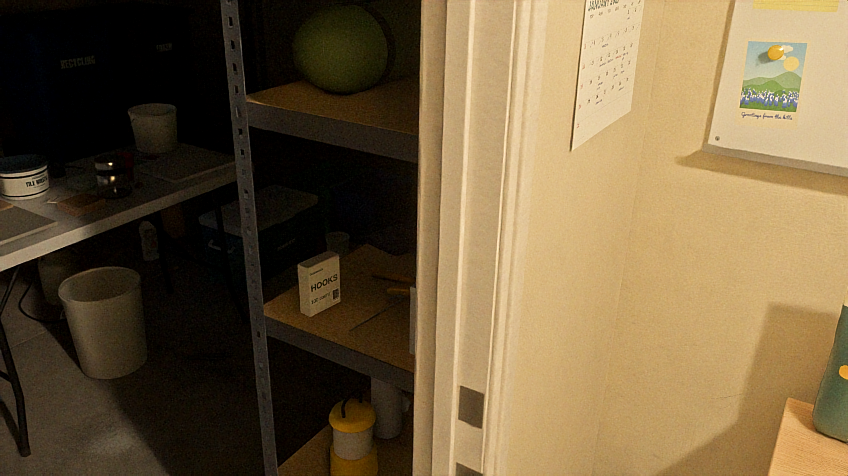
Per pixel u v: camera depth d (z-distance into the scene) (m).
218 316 3.231
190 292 3.425
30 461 2.370
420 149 0.904
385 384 1.655
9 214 2.353
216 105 6.219
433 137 0.881
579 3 0.930
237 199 3.804
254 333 1.442
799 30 1.184
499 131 0.830
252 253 1.388
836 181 1.244
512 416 1.104
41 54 4.413
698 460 1.583
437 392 1.016
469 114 0.841
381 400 1.676
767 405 1.453
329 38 1.190
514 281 0.928
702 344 1.482
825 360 1.361
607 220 1.310
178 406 2.646
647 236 1.463
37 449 2.422
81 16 4.709
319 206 4.002
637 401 1.614
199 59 6.131
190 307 3.298
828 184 1.252
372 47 1.214
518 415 1.129
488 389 0.983
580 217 1.161
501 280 0.909
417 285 0.987
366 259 1.644
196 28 6.020
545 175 0.974
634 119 1.303
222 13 1.183
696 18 1.271
